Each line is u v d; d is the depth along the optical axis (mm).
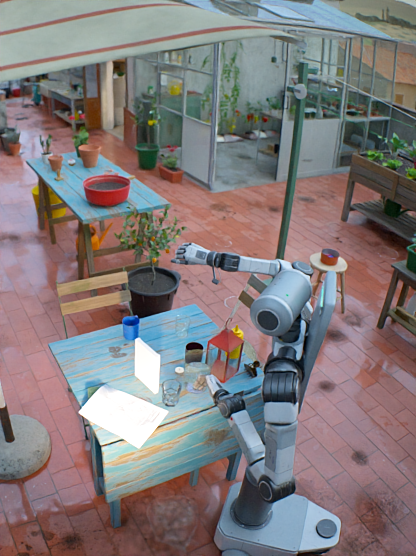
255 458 1514
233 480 2453
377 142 6880
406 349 3257
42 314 3778
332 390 2968
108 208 3577
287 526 1962
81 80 8839
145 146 6629
